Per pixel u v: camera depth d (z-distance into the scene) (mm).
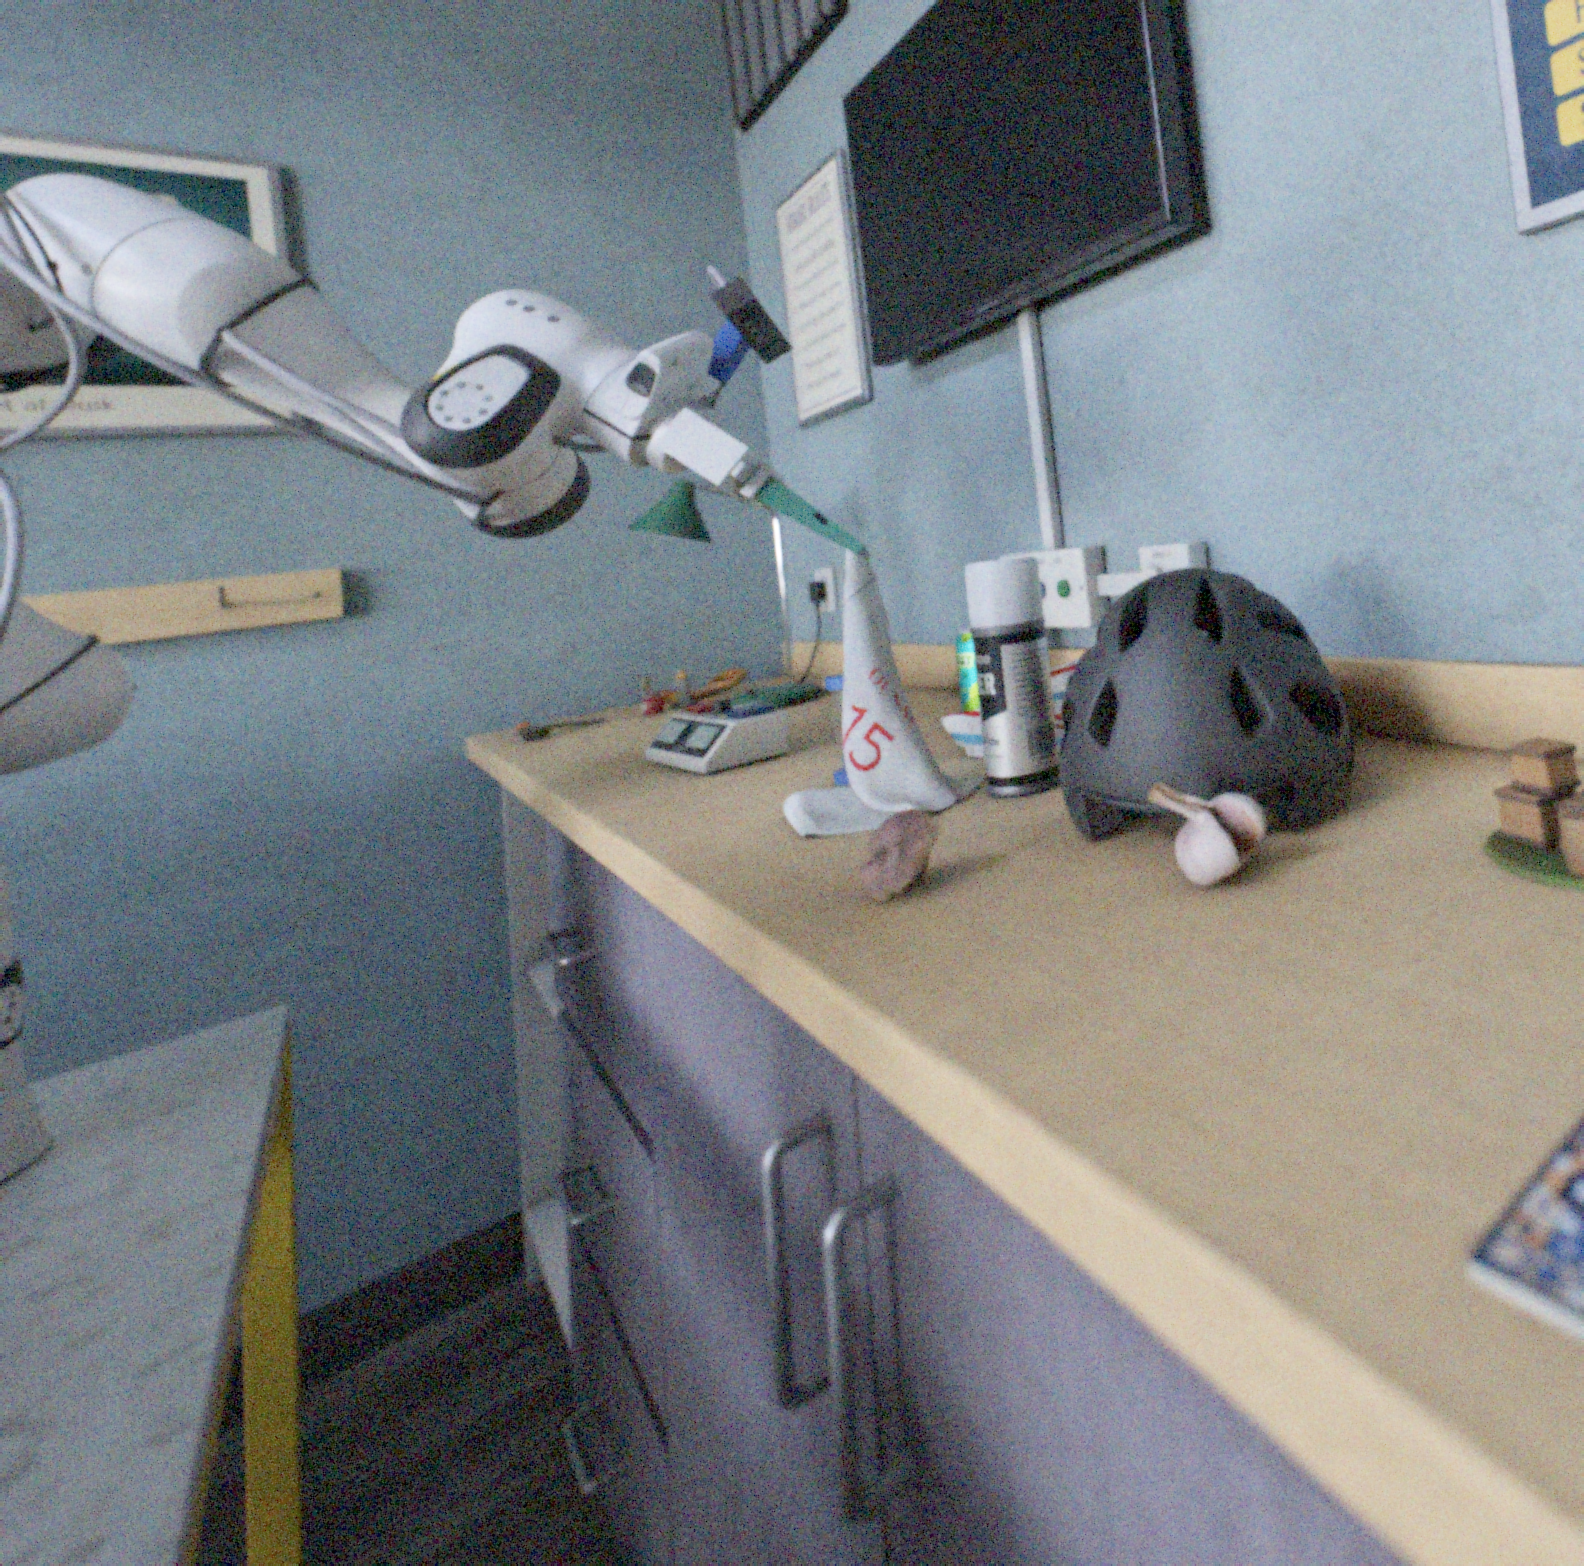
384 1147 1649
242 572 1612
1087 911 565
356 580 1694
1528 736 783
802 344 1920
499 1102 1743
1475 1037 393
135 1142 787
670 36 2112
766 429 2139
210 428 1597
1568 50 737
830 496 1901
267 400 1640
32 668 811
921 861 626
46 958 1454
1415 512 878
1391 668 879
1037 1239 418
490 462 795
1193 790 642
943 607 1575
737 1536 764
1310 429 966
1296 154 960
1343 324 927
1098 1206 335
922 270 1412
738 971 629
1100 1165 342
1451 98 829
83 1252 654
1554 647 787
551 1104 1748
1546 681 768
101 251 774
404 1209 1658
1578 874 528
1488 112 804
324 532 1676
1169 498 1135
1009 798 835
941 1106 421
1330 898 543
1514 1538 221
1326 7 923
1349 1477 256
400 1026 1673
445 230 1825
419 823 1711
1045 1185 361
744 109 2030
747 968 615
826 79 1789
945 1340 488
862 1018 482
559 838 1246
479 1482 1359
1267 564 1021
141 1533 445
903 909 607
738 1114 729
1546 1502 219
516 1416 1453
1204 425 1082
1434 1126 342
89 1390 533
